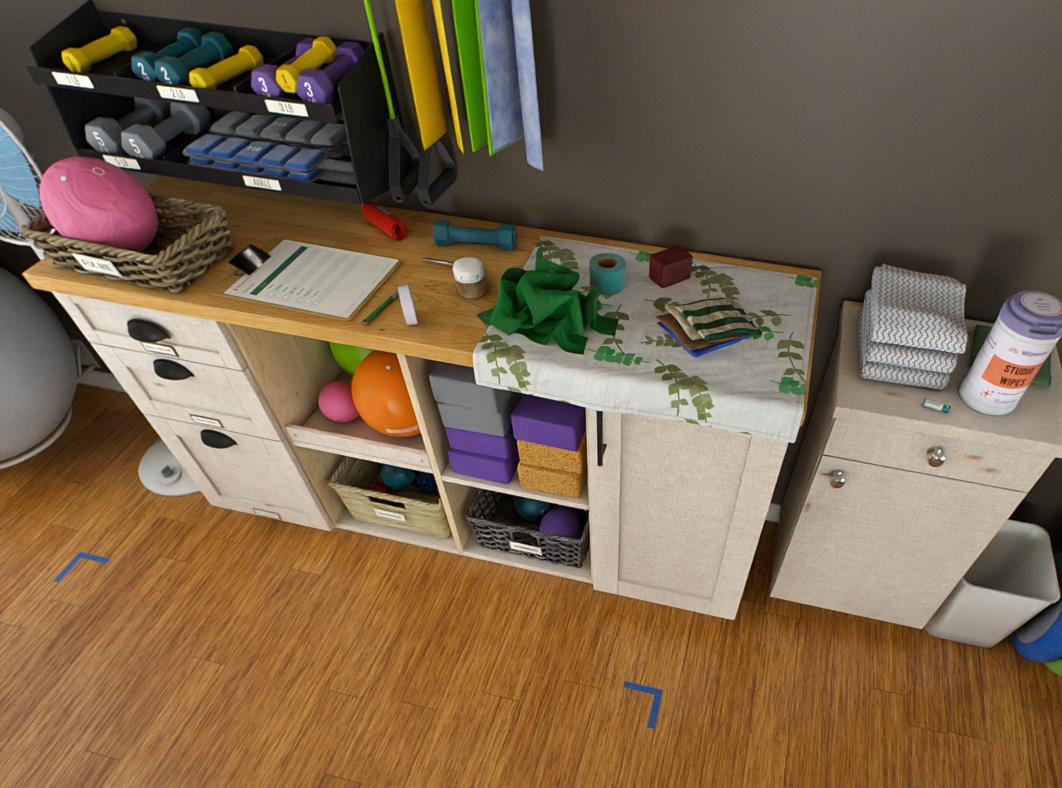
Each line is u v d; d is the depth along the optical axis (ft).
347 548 6.611
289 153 4.464
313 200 5.161
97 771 5.257
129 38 4.492
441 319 4.269
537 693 5.725
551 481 5.133
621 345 4.139
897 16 3.563
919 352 4.050
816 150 4.160
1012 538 5.892
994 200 4.138
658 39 3.905
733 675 5.862
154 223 4.478
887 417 4.105
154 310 4.565
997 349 3.827
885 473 4.594
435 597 6.288
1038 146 3.864
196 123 4.810
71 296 4.658
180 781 5.223
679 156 4.384
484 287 4.408
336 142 4.586
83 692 5.651
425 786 5.236
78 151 4.597
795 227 4.562
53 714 5.530
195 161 4.534
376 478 6.671
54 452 7.318
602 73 4.114
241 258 4.522
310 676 5.779
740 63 3.900
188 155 4.480
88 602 6.182
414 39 3.883
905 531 4.994
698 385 3.908
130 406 7.784
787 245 4.672
